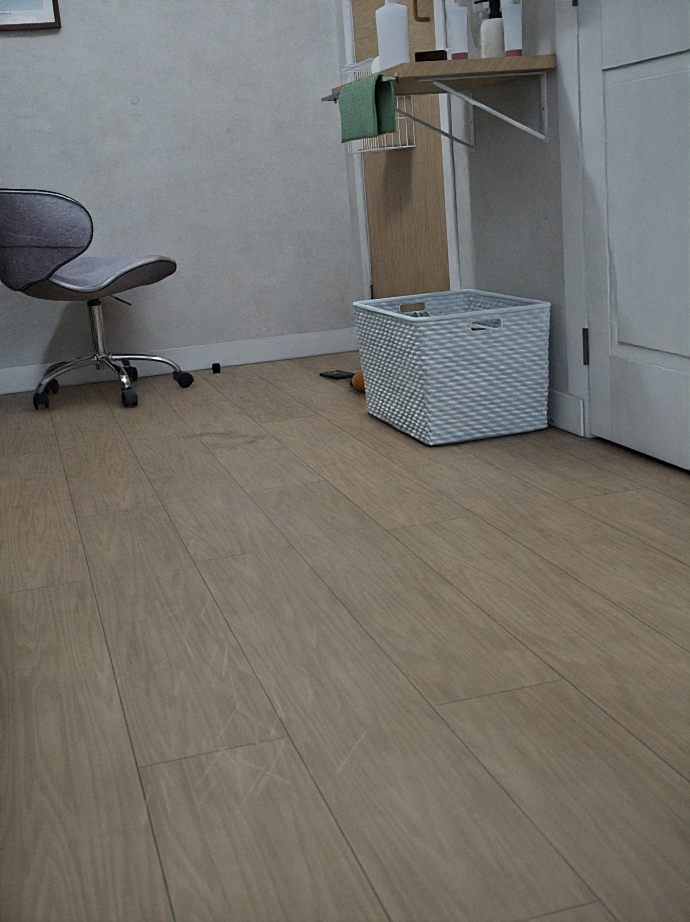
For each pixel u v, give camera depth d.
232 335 4.495
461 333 2.836
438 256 3.669
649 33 2.348
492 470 2.621
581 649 1.620
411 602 1.852
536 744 1.365
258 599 1.924
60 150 4.181
